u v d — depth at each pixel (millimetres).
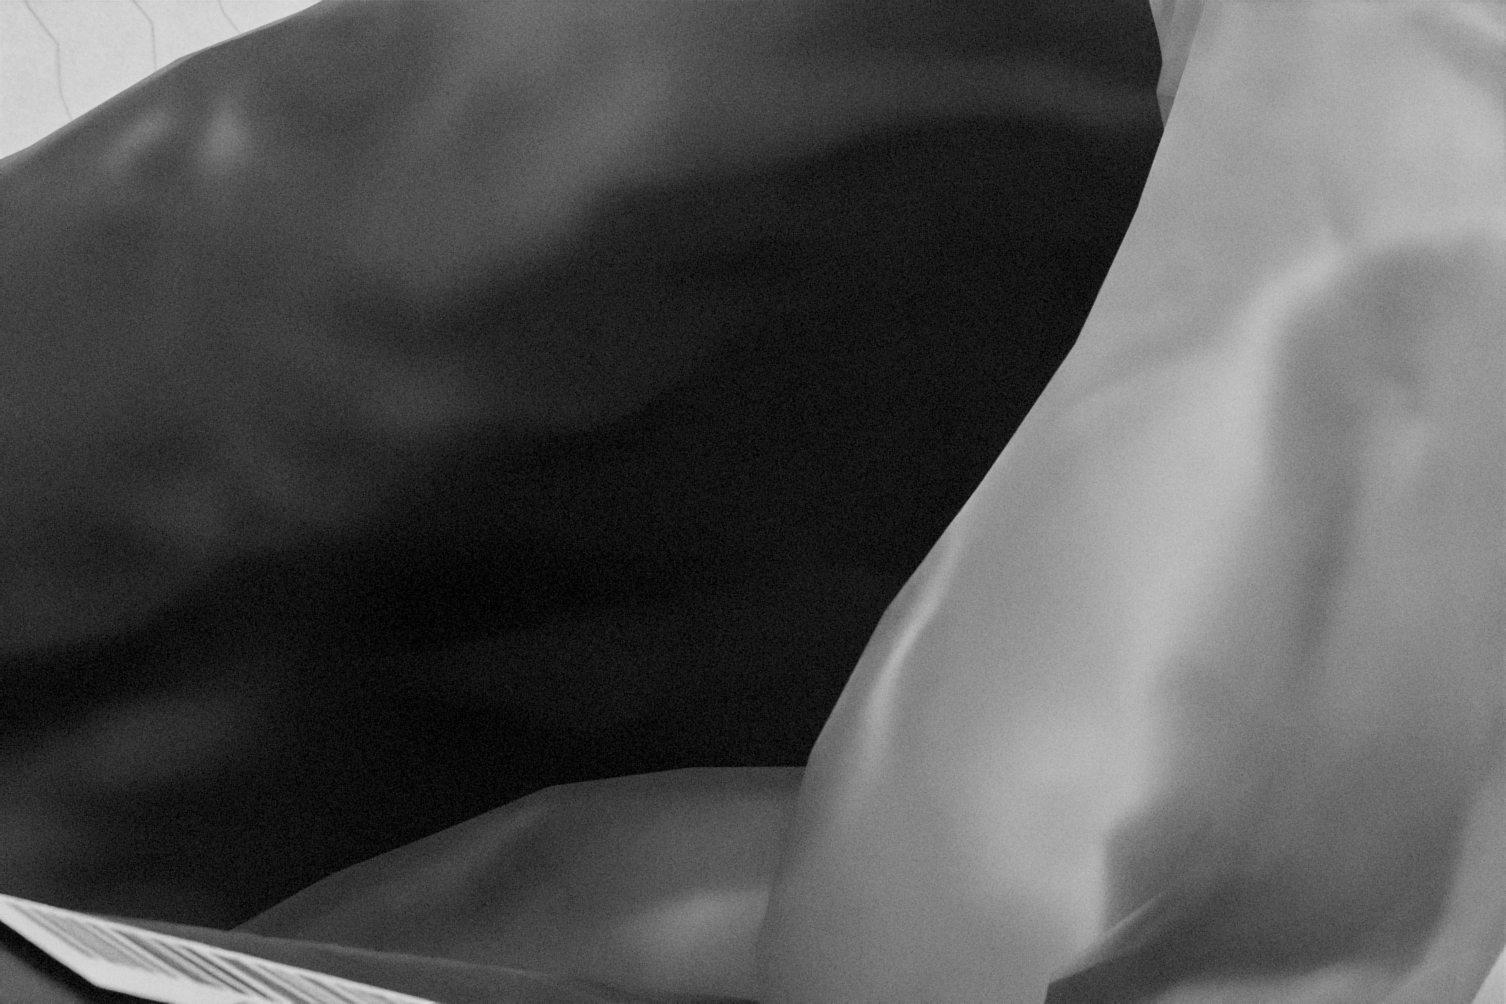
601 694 151
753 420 143
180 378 143
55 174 147
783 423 144
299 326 140
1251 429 84
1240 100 92
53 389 145
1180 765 78
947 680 77
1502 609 92
